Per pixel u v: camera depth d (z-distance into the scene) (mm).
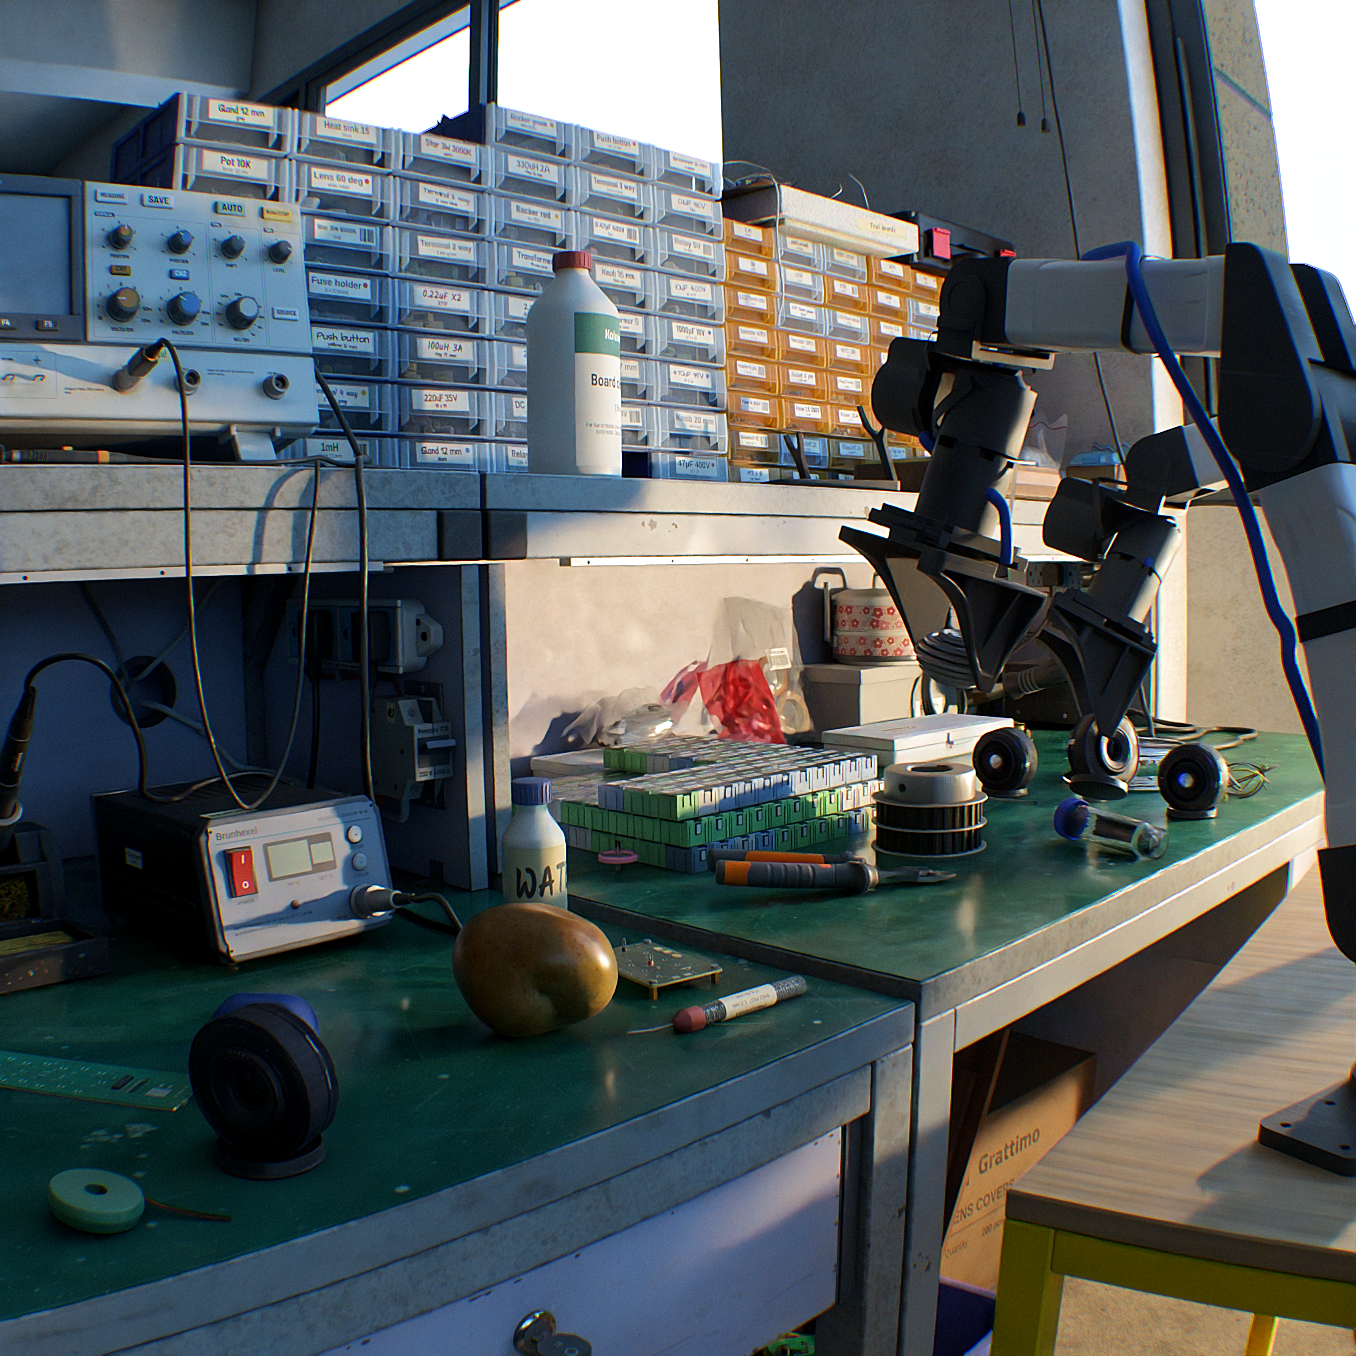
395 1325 509
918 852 1092
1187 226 1943
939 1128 782
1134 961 1930
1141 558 1099
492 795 1054
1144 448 1090
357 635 1045
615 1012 747
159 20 3942
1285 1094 638
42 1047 656
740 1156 651
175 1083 616
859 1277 741
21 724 755
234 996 625
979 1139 1690
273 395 931
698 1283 642
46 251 825
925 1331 792
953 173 2133
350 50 3735
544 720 1540
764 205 1562
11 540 768
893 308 1908
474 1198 530
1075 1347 1553
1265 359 623
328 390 1061
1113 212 1924
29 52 3622
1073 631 1071
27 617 1104
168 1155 535
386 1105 607
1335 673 621
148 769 1195
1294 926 953
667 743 1372
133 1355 416
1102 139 1921
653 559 1168
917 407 885
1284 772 1429
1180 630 1984
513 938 689
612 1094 624
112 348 849
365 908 870
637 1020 733
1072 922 889
